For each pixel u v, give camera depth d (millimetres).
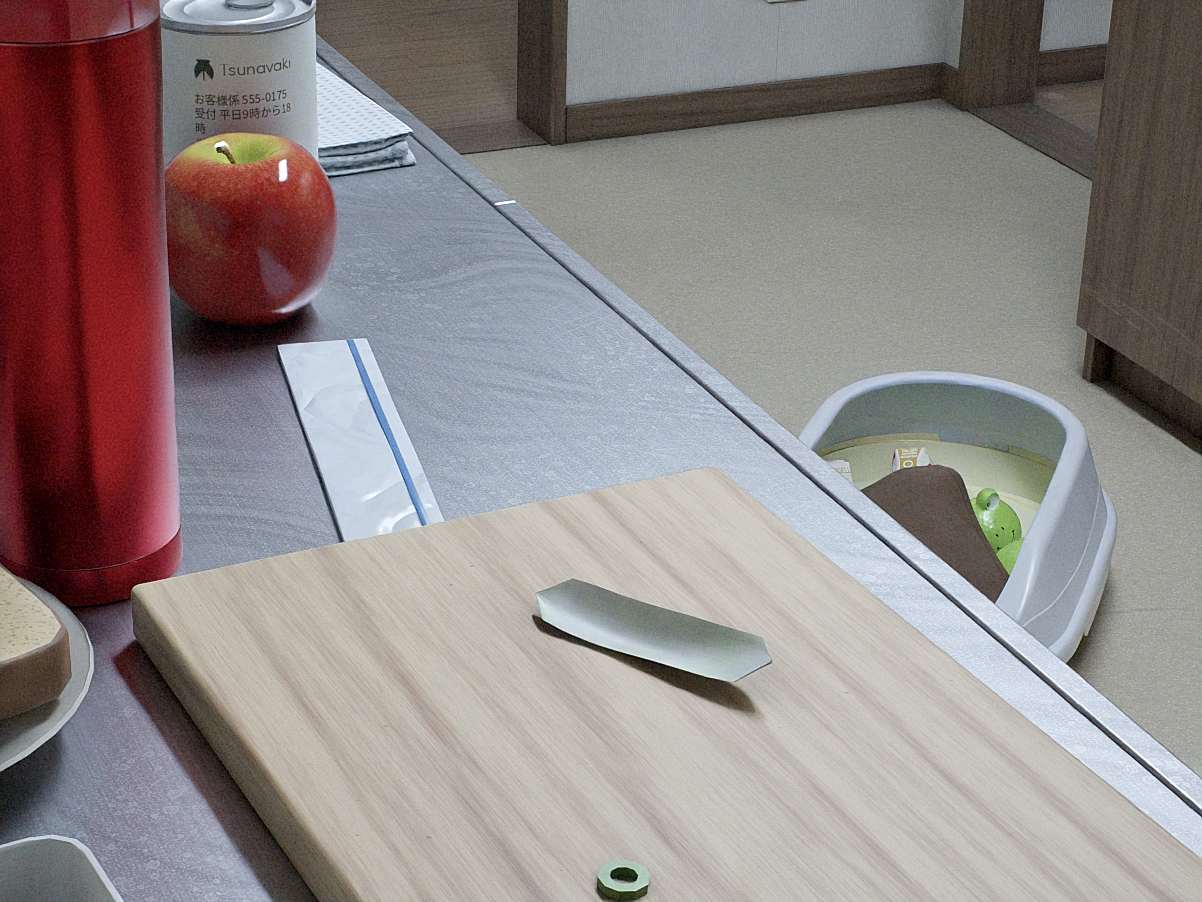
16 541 854
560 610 818
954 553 2571
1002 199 3761
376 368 1036
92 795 758
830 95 4102
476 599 831
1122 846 712
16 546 855
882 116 4101
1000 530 2668
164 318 844
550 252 1164
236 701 770
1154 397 3092
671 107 3990
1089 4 4248
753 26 4000
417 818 716
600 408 1015
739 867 698
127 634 845
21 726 760
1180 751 2397
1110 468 2946
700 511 892
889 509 2597
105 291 817
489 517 884
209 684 779
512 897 683
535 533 874
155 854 732
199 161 1057
